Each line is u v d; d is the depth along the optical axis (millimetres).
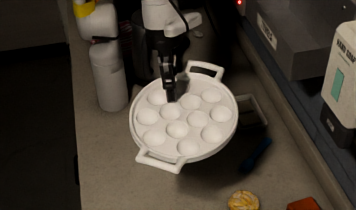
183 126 923
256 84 1422
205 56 1544
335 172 1064
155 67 1390
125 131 1285
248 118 1290
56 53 3142
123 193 1121
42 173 2359
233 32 1622
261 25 1041
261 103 1354
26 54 3095
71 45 1623
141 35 1330
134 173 1168
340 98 785
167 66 880
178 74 998
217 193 1111
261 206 1078
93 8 1146
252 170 1162
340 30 752
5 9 2859
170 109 961
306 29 1074
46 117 2683
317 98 1089
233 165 1177
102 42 1247
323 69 937
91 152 1229
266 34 1019
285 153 1201
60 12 2143
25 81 2951
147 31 891
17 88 2899
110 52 1209
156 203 1095
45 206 2202
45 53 3122
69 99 2799
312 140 1160
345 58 745
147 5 859
